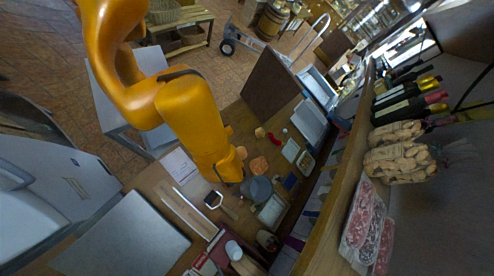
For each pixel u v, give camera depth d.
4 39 0.909
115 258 0.319
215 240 0.432
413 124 0.279
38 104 0.874
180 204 0.450
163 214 0.475
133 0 0.119
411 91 0.342
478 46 0.402
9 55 0.891
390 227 0.265
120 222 0.355
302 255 0.210
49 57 0.976
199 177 0.571
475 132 0.295
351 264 0.227
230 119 0.710
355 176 0.301
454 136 0.323
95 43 0.109
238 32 1.903
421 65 0.707
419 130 0.263
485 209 0.210
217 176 0.295
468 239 0.200
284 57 2.196
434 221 0.244
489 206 0.210
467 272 0.183
